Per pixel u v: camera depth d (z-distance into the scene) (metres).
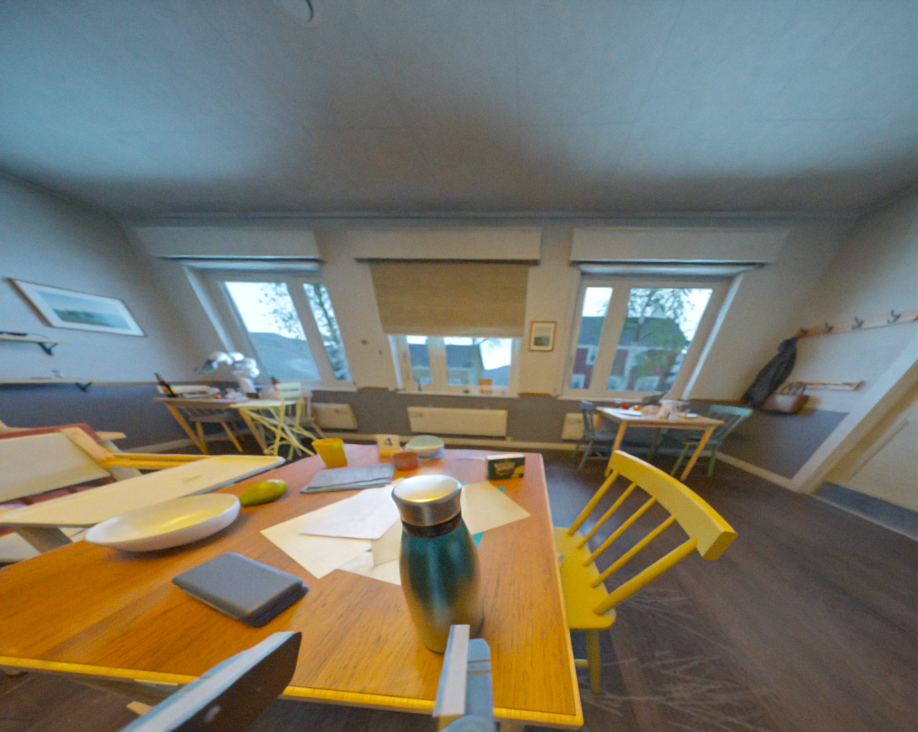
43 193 1.808
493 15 0.871
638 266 2.013
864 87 1.043
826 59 0.958
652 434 2.772
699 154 1.373
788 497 1.934
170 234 2.070
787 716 0.648
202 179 1.679
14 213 1.715
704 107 1.139
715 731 0.616
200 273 2.409
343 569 0.348
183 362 2.618
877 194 1.611
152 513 0.406
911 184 1.524
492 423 2.839
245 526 0.436
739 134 1.256
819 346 1.976
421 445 0.876
